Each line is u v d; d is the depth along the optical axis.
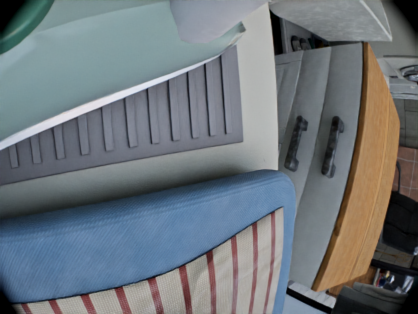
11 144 0.104
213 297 0.153
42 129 0.113
